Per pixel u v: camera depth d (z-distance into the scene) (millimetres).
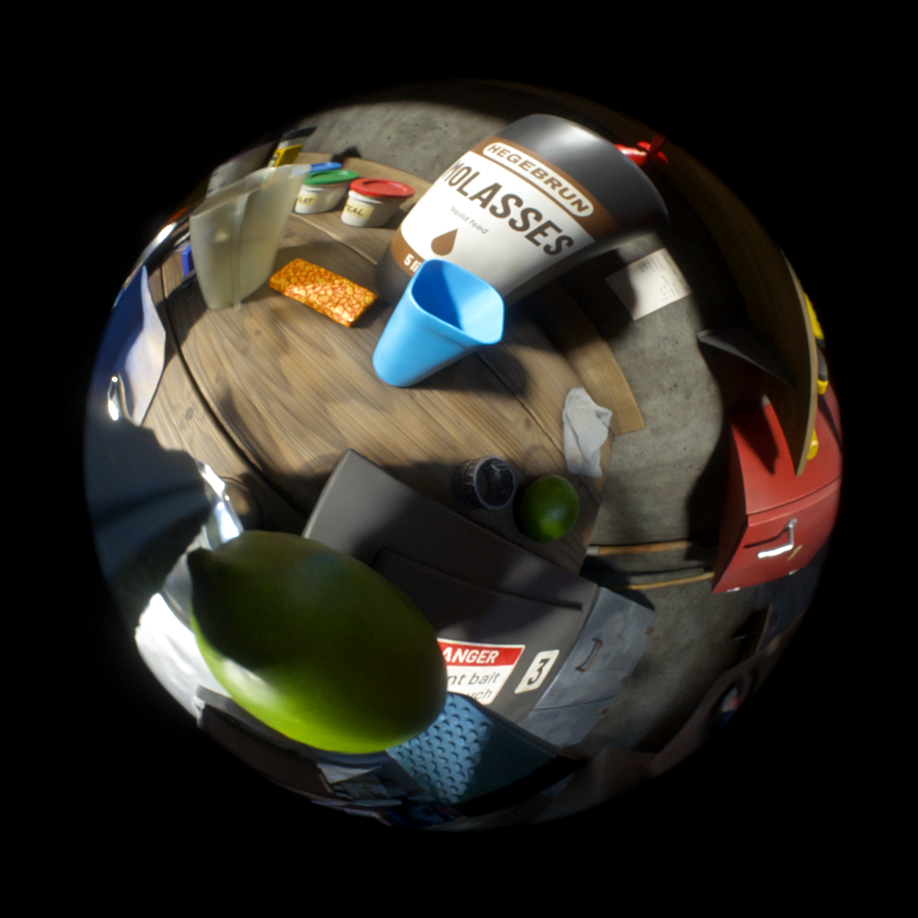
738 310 91
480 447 246
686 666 286
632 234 78
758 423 149
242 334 121
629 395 366
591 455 335
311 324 164
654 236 124
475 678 100
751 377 141
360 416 185
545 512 218
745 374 152
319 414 165
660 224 51
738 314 96
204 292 74
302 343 159
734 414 218
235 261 92
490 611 115
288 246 137
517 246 119
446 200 95
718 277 86
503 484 226
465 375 250
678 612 583
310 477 156
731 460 252
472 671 100
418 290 150
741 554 154
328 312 166
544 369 335
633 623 566
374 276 194
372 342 197
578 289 289
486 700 99
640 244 155
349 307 172
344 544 91
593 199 57
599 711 375
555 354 366
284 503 141
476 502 202
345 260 184
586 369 382
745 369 147
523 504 239
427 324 118
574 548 318
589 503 355
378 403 195
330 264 173
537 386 317
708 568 581
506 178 64
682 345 238
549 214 83
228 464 115
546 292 305
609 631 522
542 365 335
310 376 163
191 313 69
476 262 140
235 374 120
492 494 234
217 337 103
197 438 95
